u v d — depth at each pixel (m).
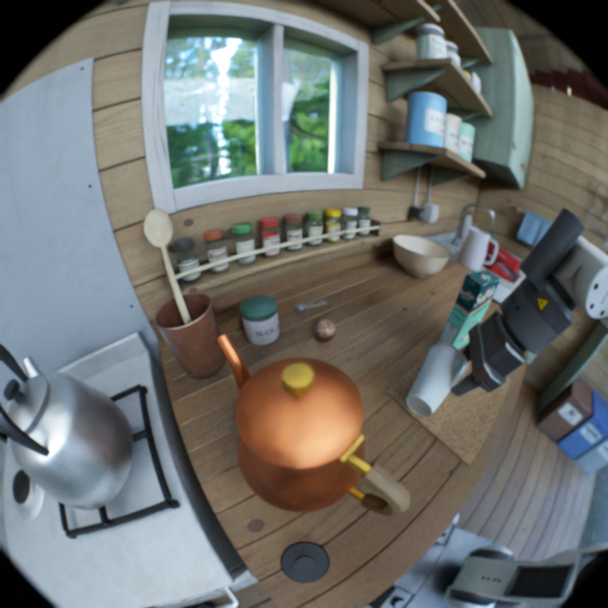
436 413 0.310
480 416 0.293
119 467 0.171
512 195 0.932
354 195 0.574
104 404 0.199
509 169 0.502
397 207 0.713
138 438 0.233
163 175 0.288
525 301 0.178
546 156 0.580
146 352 0.404
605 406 0.521
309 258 0.613
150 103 0.189
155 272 0.381
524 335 0.181
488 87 0.322
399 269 0.727
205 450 0.268
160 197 0.308
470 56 0.251
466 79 0.245
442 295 0.603
